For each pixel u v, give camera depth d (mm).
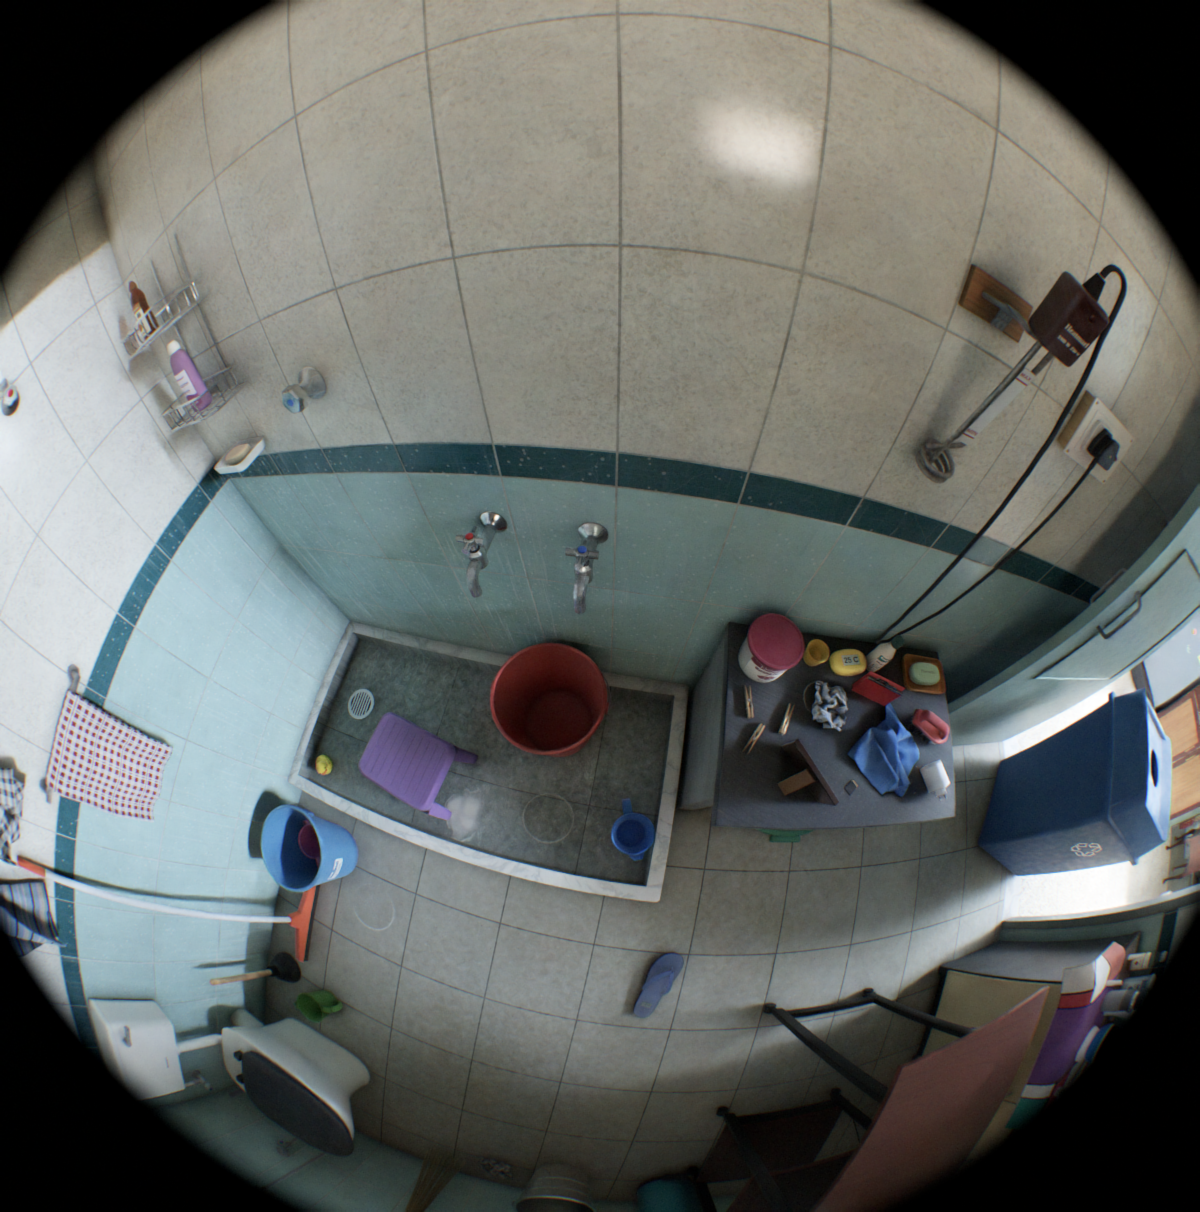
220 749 765
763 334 364
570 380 472
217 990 393
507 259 334
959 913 742
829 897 917
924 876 879
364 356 456
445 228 297
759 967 814
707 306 353
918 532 536
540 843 1057
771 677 776
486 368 469
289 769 1071
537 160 226
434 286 365
